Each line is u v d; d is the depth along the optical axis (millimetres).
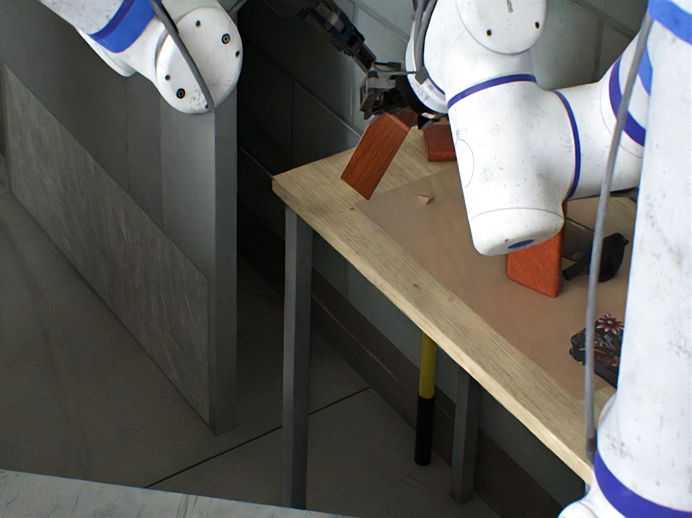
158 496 1901
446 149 2383
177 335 2955
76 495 1897
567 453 1883
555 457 2638
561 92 1733
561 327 2068
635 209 2304
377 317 3015
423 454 2880
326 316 3171
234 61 1703
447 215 2272
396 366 2990
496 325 2067
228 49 1694
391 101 1943
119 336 3165
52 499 1890
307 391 2482
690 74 1252
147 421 2962
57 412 2973
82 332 3171
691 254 1303
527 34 1673
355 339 3095
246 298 3282
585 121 1710
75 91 3113
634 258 1368
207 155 2696
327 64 2969
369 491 2832
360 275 3034
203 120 2681
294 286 2388
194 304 2864
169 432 2939
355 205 2284
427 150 2396
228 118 2664
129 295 3104
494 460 2784
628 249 2219
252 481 2842
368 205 2285
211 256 2767
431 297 2113
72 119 3156
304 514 1885
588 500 1470
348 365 3117
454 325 2065
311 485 2839
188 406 3000
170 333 2980
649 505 1394
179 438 2927
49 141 3281
